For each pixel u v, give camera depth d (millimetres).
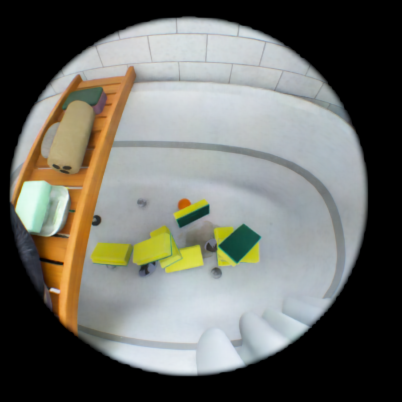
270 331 224
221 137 541
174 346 355
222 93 402
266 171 627
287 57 350
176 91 409
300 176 561
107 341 336
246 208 717
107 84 395
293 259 592
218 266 627
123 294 587
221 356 210
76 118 267
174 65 409
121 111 353
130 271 622
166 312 532
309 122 401
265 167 614
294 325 228
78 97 329
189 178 750
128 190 760
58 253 230
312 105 375
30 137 502
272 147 527
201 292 591
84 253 238
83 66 393
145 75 437
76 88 398
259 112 429
